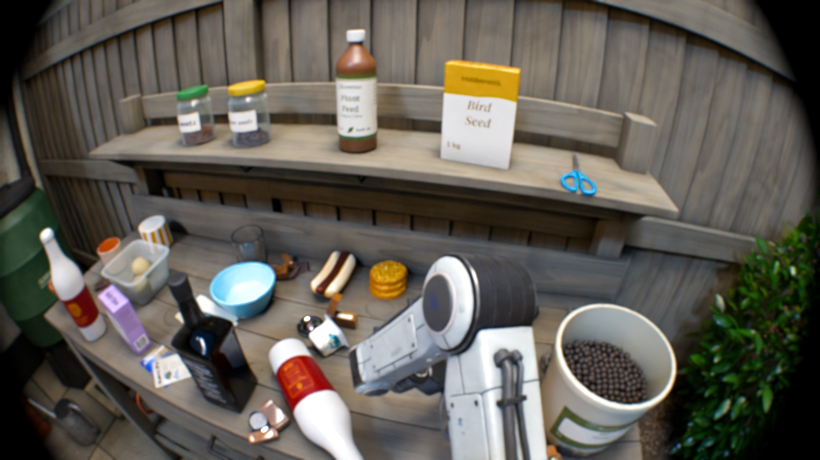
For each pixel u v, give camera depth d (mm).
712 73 568
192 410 538
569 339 554
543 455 197
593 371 508
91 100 995
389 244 861
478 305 219
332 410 497
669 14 524
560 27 634
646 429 954
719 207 726
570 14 620
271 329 727
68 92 1003
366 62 589
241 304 694
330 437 471
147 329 685
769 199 657
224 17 739
